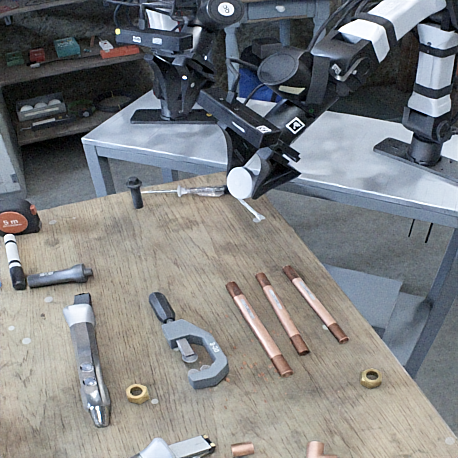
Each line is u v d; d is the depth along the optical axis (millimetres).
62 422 578
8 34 2139
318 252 1918
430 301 1510
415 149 1003
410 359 1284
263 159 682
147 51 2460
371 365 636
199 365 645
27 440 555
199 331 658
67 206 917
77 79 2441
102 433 567
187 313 715
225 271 778
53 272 753
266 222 866
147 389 617
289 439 558
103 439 561
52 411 590
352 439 553
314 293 738
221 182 961
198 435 566
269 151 672
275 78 637
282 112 699
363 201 984
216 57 2610
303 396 604
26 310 723
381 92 3015
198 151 1088
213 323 700
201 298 736
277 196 2197
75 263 799
